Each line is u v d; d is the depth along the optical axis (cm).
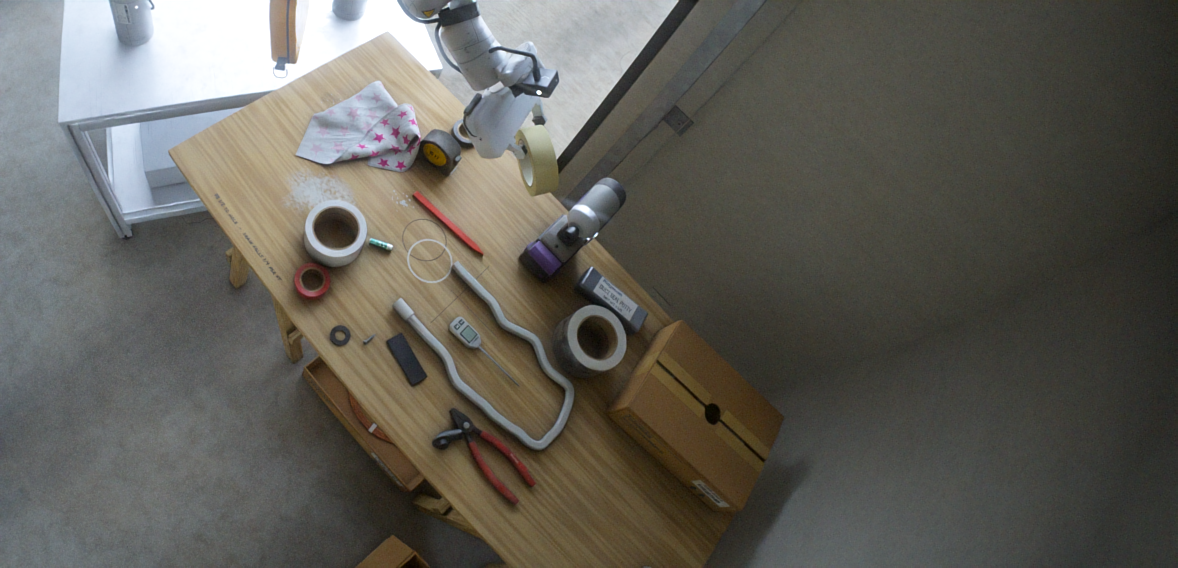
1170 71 40.4
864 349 98.9
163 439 138.2
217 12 137.7
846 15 76.8
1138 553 24.3
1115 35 45.5
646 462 89.5
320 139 110.5
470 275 100.8
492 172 115.6
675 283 134.4
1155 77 42.4
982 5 59.5
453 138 109.5
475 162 116.0
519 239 108.7
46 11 203.9
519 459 86.1
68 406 135.6
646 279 141.7
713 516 85.7
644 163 124.0
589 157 136.8
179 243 169.7
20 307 145.8
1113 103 48.4
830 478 79.8
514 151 91.9
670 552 81.0
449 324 96.5
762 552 78.2
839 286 98.5
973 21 61.5
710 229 118.5
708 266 123.7
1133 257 48.1
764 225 107.0
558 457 87.4
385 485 145.6
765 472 98.3
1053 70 54.3
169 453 136.7
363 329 92.7
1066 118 54.8
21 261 152.9
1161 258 42.8
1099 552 28.5
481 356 94.6
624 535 81.7
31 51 192.6
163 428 139.8
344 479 144.1
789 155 96.0
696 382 91.4
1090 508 32.9
